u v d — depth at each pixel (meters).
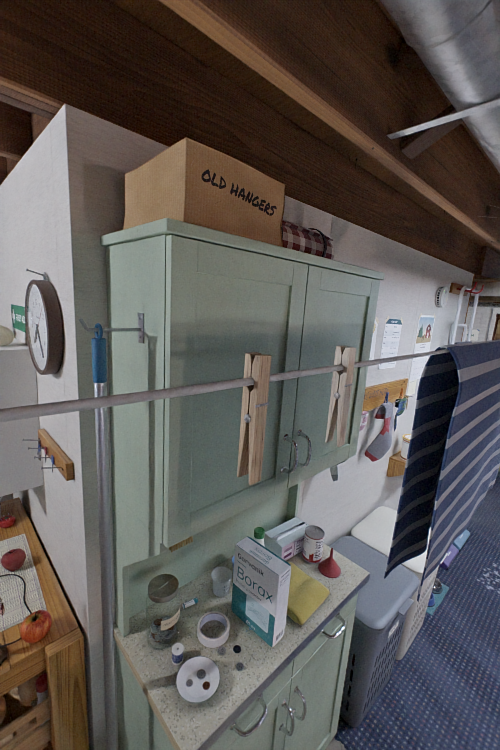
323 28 0.585
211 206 0.645
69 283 0.761
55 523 1.113
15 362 1.053
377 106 0.737
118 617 0.968
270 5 0.504
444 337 2.528
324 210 1.310
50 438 1.015
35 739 0.968
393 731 1.519
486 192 1.349
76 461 0.862
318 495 1.683
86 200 0.731
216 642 0.936
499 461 0.816
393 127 0.796
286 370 0.856
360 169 1.419
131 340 0.724
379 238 1.602
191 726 0.761
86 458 0.841
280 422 0.881
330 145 1.259
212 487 0.768
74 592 1.017
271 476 0.913
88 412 0.822
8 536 1.314
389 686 1.702
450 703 1.645
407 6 0.462
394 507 2.503
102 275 0.783
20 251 1.089
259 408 0.204
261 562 0.941
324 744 1.351
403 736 1.503
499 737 1.522
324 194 1.292
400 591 1.523
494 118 0.700
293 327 0.841
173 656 0.885
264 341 0.791
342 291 0.960
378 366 1.862
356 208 1.454
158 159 0.644
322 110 0.642
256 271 0.721
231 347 0.724
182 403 0.656
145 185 0.682
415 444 0.501
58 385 0.915
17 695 1.113
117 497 0.878
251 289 0.731
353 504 1.992
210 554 1.201
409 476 0.512
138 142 0.780
